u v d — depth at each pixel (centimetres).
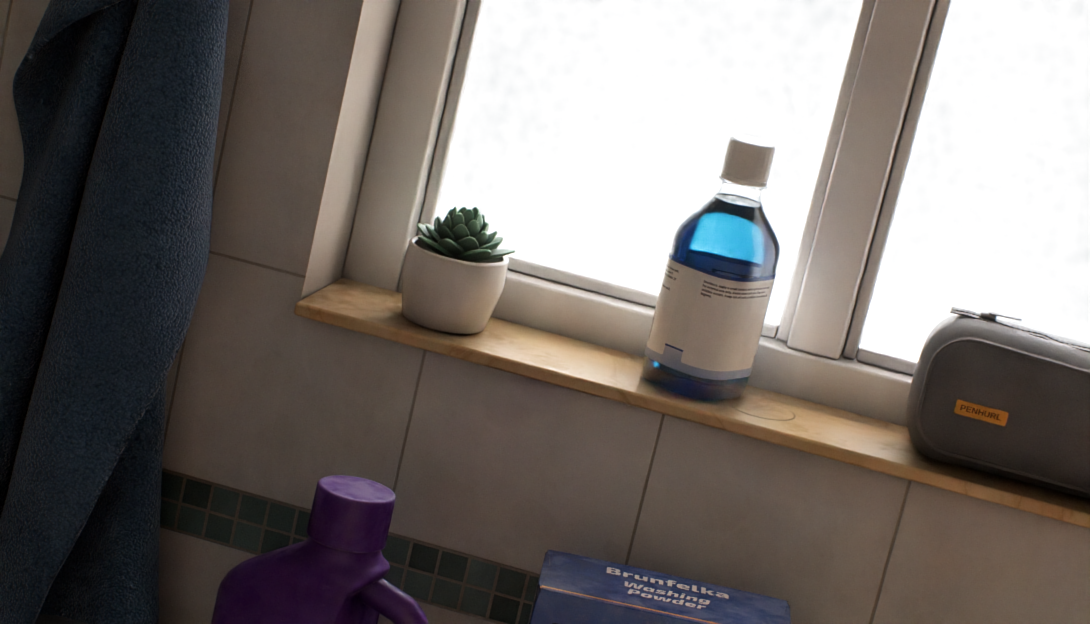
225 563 235.9
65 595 232.5
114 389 218.4
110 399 218.6
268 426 232.4
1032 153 226.2
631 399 222.4
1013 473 218.5
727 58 230.5
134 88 214.8
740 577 225.2
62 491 219.8
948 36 225.8
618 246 236.1
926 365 218.3
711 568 225.6
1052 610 219.6
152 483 227.1
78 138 218.9
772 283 224.5
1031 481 218.7
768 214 232.4
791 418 224.5
